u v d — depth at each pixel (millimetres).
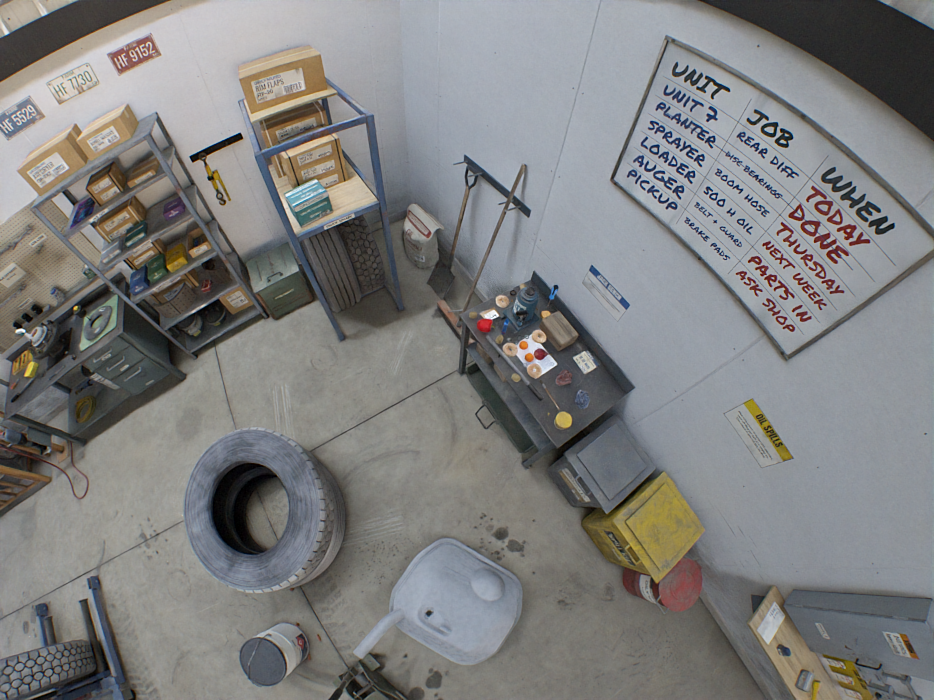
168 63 1176
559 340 1883
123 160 1409
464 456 2444
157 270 1868
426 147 2546
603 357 1903
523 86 1373
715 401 1326
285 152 1670
